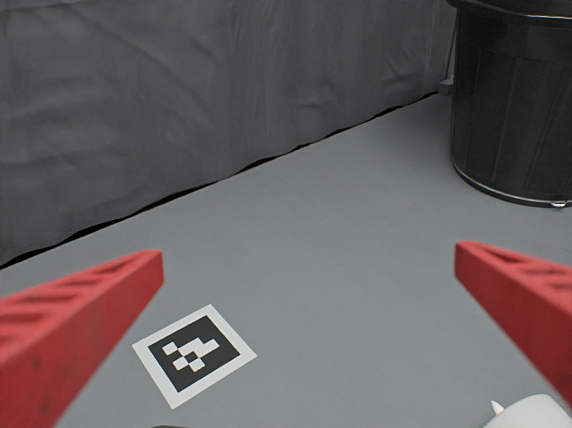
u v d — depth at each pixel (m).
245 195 0.697
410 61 0.948
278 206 0.671
